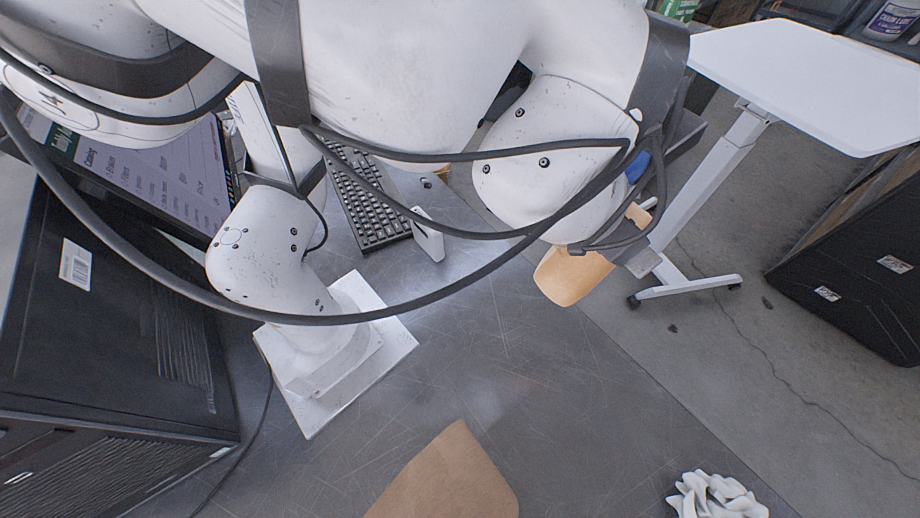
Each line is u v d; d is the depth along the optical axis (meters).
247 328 0.556
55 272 0.310
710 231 1.930
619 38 0.136
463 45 0.122
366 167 0.775
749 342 1.527
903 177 1.371
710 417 1.342
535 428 0.457
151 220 0.400
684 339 1.541
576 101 0.154
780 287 1.653
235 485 0.425
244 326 0.558
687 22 1.511
